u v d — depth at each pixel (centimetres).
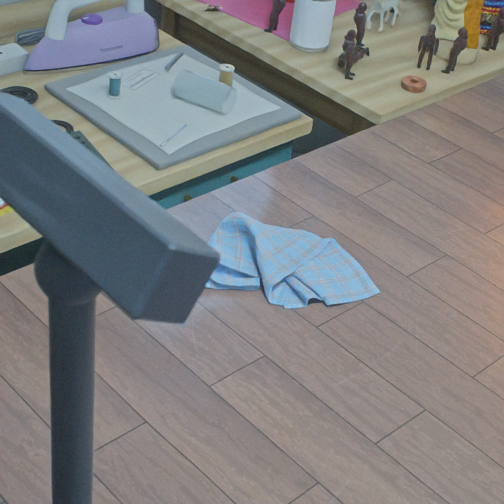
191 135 171.7
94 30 188.9
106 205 32.1
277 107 183.4
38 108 176.3
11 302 119.4
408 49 201.7
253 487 100.3
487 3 206.0
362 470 103.6
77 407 40.0
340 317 123.6
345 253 132.8
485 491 103.1
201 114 178.2
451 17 193.8
